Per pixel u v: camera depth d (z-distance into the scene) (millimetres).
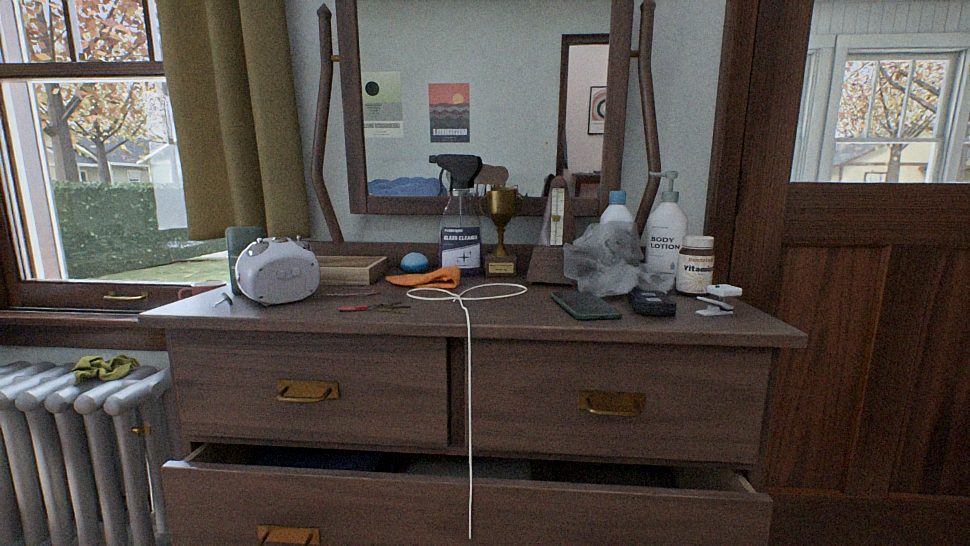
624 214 930
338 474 667
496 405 675
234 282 800
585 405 662
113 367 1148
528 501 646
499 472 898
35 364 1208
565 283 884
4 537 1129
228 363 696
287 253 712
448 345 678
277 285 718
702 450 664
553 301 773
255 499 680
